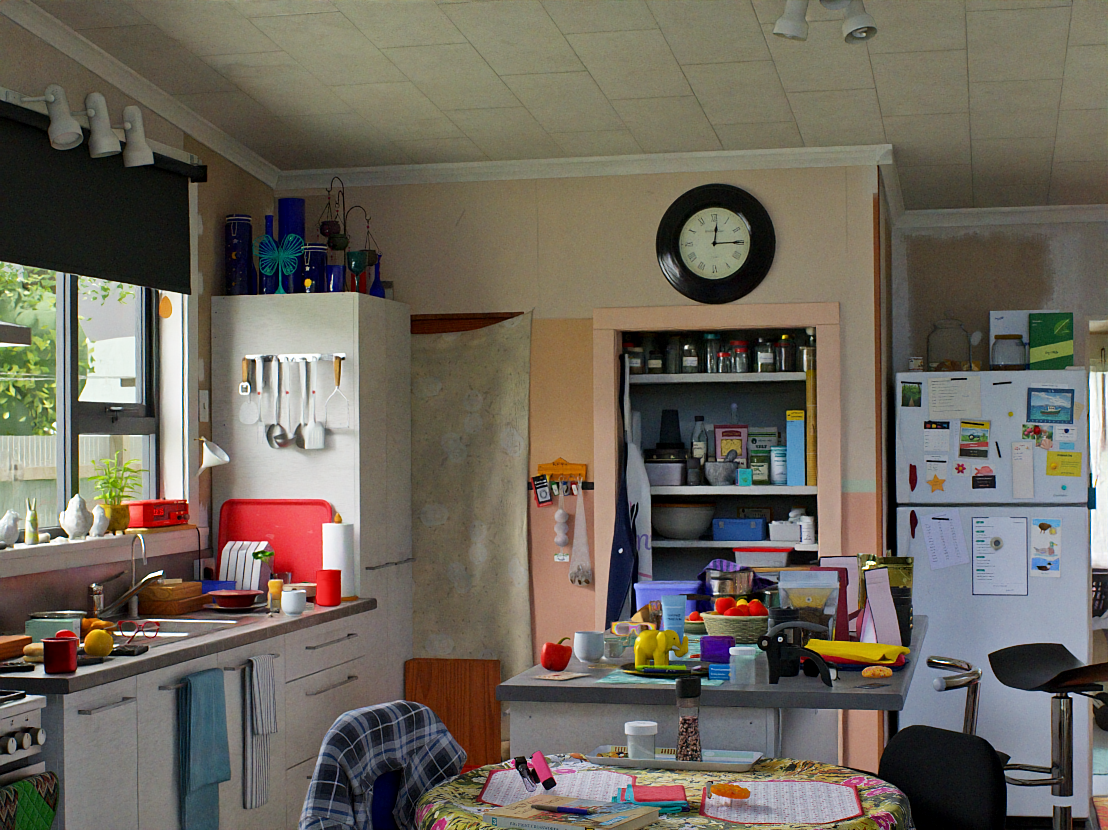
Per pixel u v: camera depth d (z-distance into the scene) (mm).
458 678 6801
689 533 7170
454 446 6967
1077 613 6735
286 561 6430
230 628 5356
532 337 6894
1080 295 7408
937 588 6856
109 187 5741
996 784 3597
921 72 5712
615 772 3955
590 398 6840
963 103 6026
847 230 6622
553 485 6832
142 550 5914
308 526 6433
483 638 6943
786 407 7465
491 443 6923
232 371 6524
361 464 6432
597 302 6837
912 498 6881
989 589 6810
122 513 5812
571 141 6590
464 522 6952
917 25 5279
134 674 4558
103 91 5760
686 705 4018
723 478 6879
